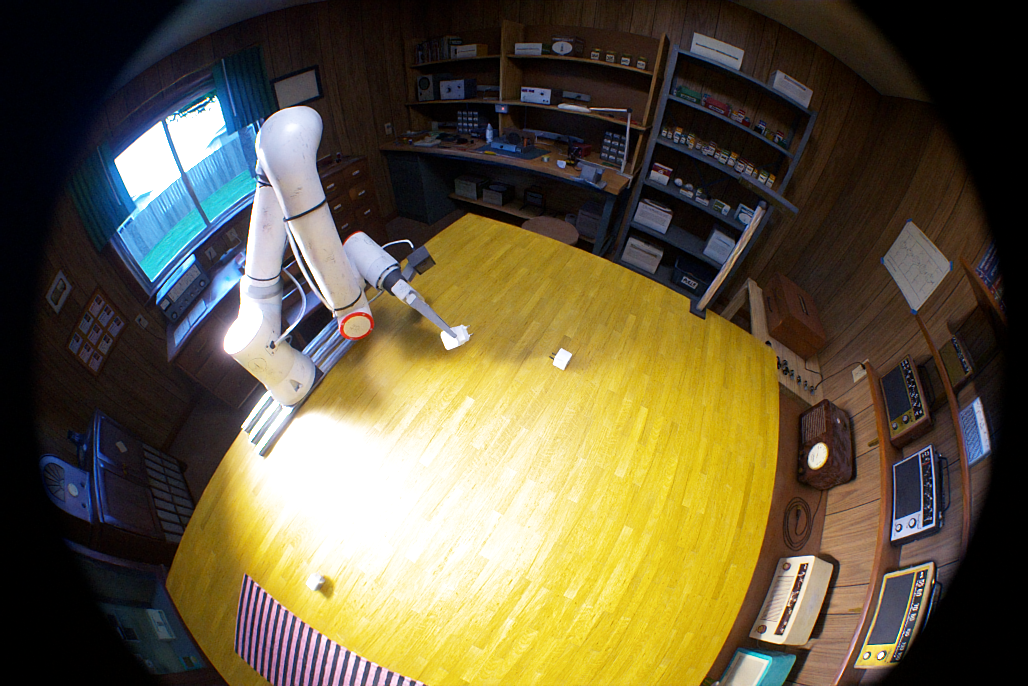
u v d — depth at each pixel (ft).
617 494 1.624
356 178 5.352
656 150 5.024
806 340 2.825
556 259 2.889
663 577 1.282
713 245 5.239
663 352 2.273
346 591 1.138
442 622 1.118
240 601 0.804
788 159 3.134
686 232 6.057
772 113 2.632
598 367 2.161
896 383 0.996
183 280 2.712
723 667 0.929
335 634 0.925
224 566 0.933
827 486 1.667
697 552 1.354
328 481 1.545
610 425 1.897
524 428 1.869
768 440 1.796
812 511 1.713
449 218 8.593
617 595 1.240
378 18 2.980
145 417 2.575
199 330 2.937
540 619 1.164
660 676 0.820
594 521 1.527
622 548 1.420
